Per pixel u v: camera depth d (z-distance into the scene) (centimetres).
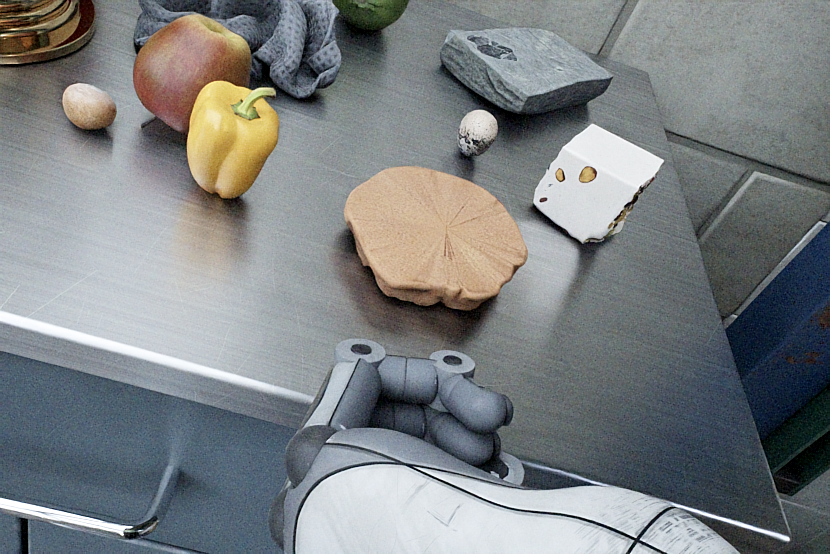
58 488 43.6
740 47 70.8
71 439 40.1
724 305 91.9
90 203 37.9
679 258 51.0
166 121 41.4
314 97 51.3
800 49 70.4
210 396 33.9
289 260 39.4
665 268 49.7
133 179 40.1
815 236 76.2
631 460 36.9
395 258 38.8
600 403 39.0
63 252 35.2
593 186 45.9
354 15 57.4
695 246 52.7
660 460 37.5
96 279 34.6
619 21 70.6
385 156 48.9
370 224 40.2
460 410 22.9
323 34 51.8
